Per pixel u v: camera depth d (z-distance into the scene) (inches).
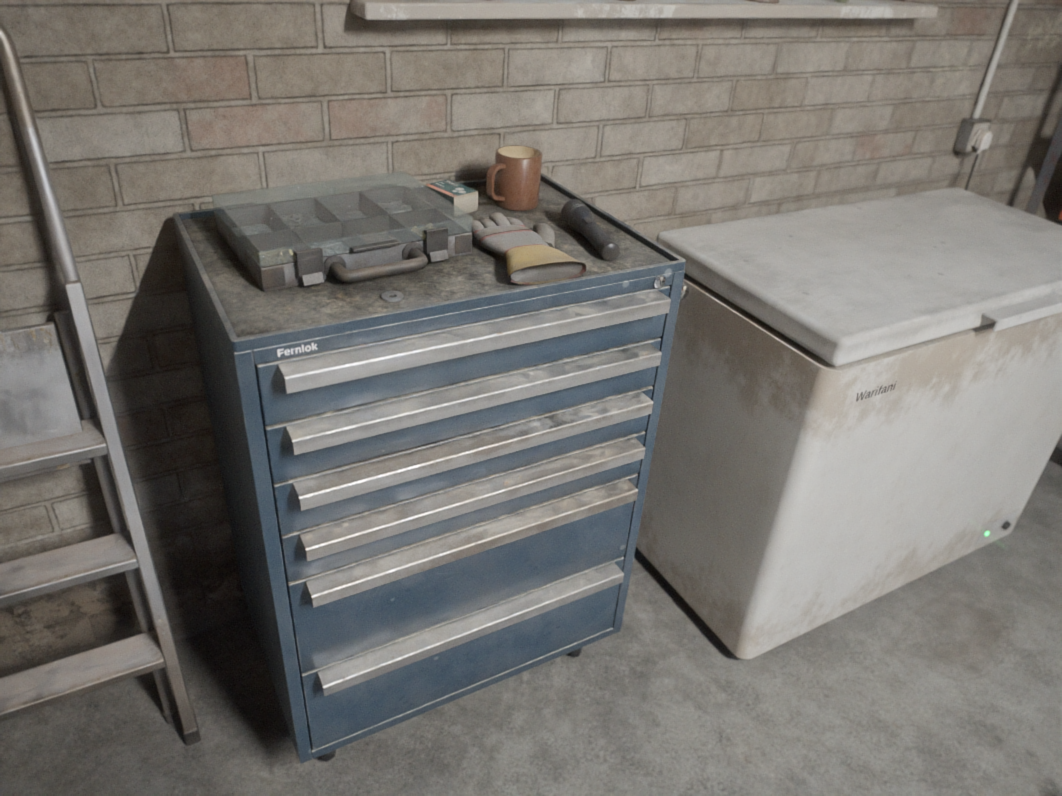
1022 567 83.29
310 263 42.39
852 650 72.48
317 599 45.81
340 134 53.79
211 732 61.46
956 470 70.30
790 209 79.27
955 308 56.91
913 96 79.85
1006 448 73.36
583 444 52.40
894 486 65.79
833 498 61.59
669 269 48.27
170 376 56.42
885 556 72.02
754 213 77.06
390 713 56.70
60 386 48.88
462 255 48.04
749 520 63.50
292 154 52.89
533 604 56.76
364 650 51.99
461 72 55.75
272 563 44.58
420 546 49.50
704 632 73.19
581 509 53.57
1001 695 69.22
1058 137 89.00
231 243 45.96
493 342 42.71
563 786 59.68
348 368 39.08
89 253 49.78
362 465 44.14
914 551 74.76
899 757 63.49
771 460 59.75
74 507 57.78
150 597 54.95
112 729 61.07
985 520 79.82
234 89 49.18
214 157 50.59
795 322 54.66
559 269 46.41
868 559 70.51
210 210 50.66
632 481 56.97
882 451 61.70
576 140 63.13
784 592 65.57
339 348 39.83
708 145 70.00
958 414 64.99
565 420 49.19
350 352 39.96
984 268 63.80
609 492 55.16
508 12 52.21
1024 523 89.47
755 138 72.28
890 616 76.30
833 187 80.77
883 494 65.52
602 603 62.96
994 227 72.64
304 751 54.15
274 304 41.09
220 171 51.19
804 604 68.64
